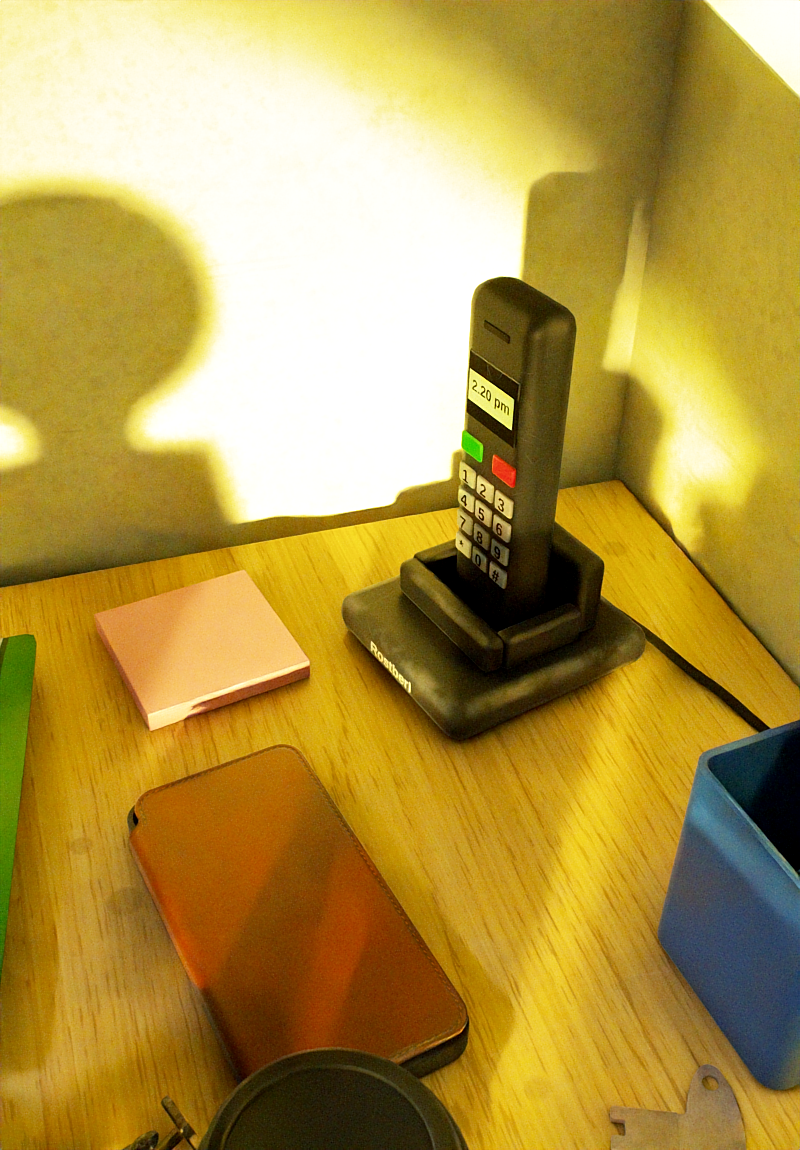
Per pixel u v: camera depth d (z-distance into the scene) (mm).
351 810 493
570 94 565
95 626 581
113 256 540
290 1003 405
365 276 586
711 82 546
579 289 630
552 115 568
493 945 444
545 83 557
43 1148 381
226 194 540
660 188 605
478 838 483
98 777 504
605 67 562
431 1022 401
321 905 437
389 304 599
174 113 512
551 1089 400
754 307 546
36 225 521
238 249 557
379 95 536
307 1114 283
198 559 624
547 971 436
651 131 589
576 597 536
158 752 516
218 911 434
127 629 563
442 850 478
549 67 554
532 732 531
